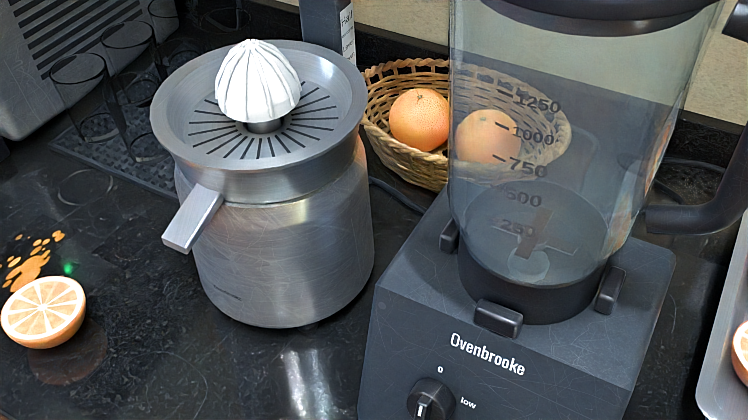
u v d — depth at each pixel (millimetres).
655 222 426
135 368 663
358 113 569
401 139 837
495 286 472
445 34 938
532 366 476
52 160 880
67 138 899
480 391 506
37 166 872
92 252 768
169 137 555
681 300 700
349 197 605
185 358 669
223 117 610
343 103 610
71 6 875
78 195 833
